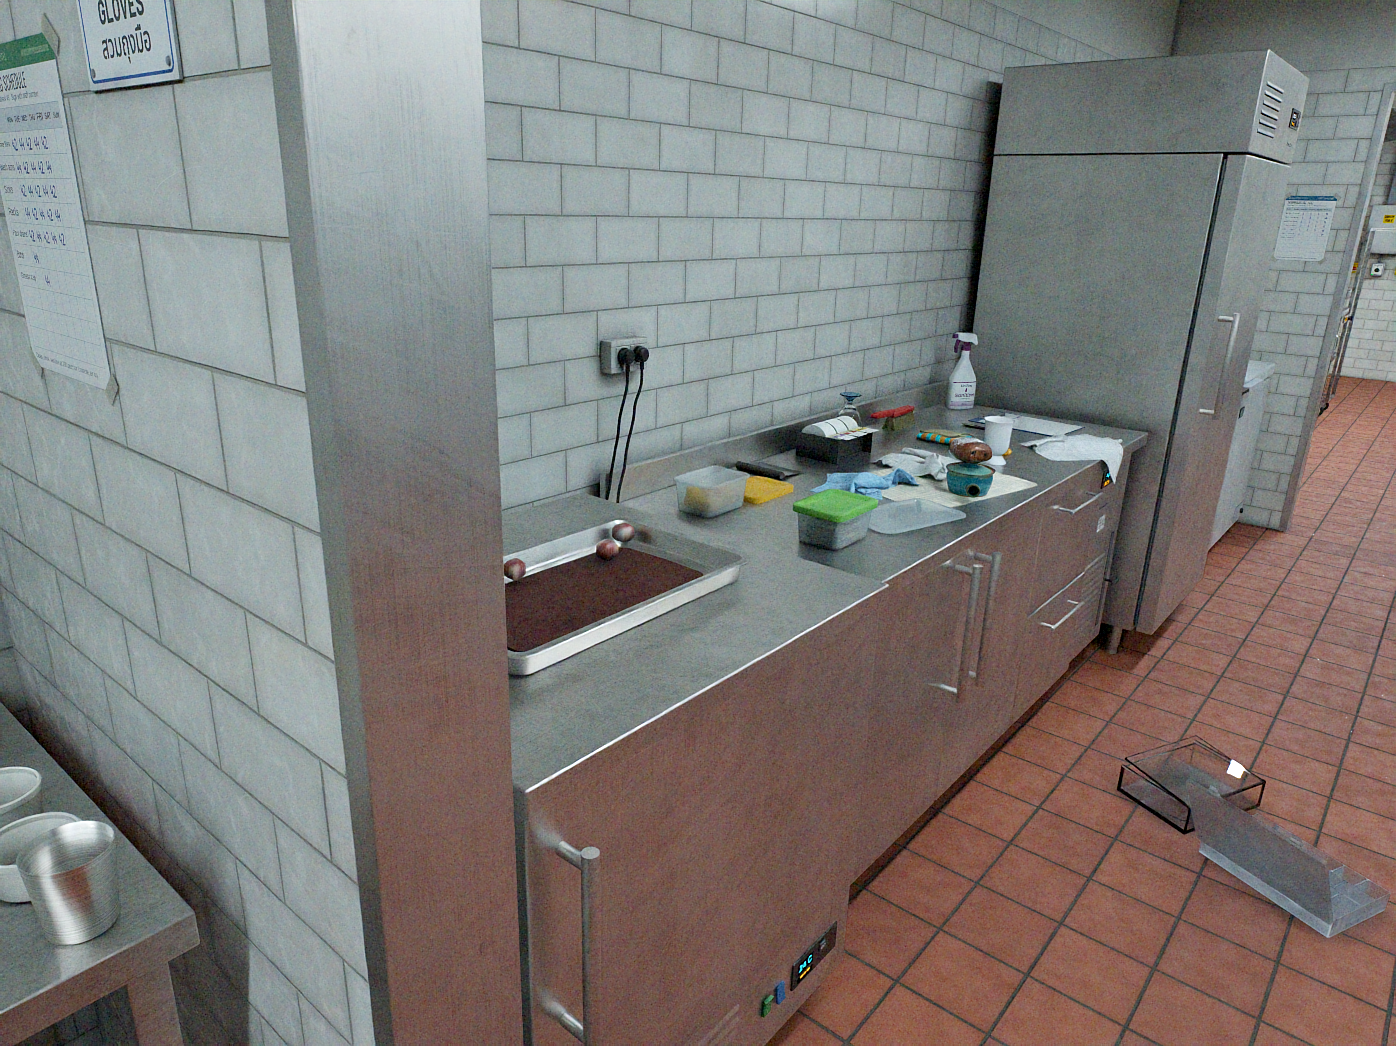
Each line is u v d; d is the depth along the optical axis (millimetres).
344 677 671
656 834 1243
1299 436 4717
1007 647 2507
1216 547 4589
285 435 658
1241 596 4000
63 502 1028
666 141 2117
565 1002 1171
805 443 2622
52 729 1298
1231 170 2819
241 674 810
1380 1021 1887
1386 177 9241
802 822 1573
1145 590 3262
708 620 1442
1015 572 2419
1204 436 3214
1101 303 3138
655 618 1444
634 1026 1308
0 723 1185
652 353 2240
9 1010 777
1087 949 2051
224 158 624
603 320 2091
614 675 1266
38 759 1113
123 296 788
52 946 840
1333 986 1970
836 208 2705
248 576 754
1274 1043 1829
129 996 888
